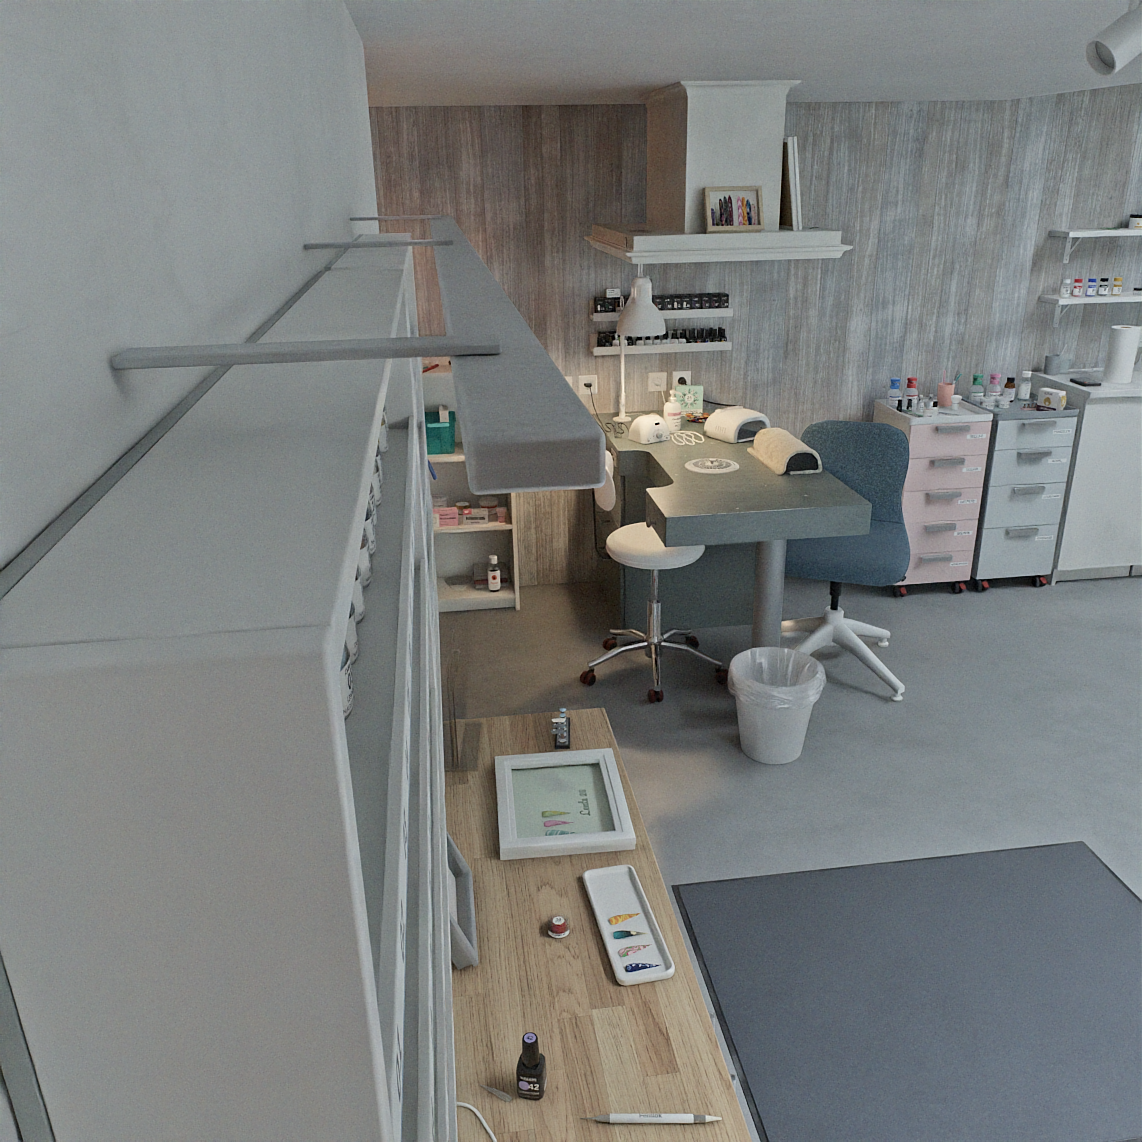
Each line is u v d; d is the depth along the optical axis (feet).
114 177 1.087
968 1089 6.837
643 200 13.554
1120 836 9.403
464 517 14.005
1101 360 15.342
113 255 1.065
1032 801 9.943
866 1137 6.512
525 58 7.667
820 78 9.864
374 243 2.724
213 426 1.158
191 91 1.487
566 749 5.728
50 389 0.867
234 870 0.655
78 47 0.999
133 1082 0.707
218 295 1.579
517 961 4.194
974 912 8.454
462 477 14.546
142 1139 0.727
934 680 12.314
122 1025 0.687
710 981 7.804
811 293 14.338
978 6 5.556
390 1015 0.922
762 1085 6.896
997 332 14.943
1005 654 12.934
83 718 0.601
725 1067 3.681
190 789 0.629
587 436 0.751
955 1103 6.737
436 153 12.984
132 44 1.192
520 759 5.486
